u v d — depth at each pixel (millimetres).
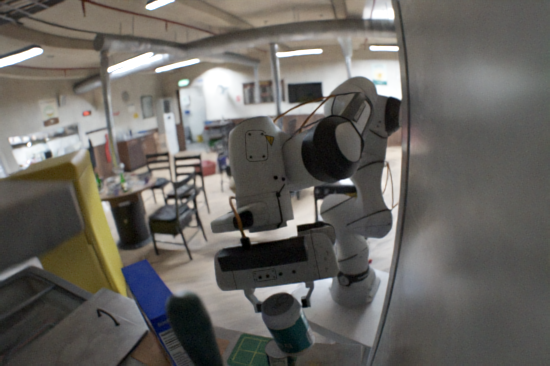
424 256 230
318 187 2101
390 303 394
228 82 7660
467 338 107
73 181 1530
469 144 132
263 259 363
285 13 3618
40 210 91
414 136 292
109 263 1851
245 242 373
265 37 3586
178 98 8345
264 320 394
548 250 65
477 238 117
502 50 85
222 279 431
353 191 2034
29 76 3476
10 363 568
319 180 434
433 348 152
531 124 72
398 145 6920
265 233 3148
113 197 2518
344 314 855
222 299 2093
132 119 7089
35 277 1002
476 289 108
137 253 2821
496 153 98
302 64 6951
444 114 177
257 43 3701
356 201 809
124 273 527
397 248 396
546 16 68
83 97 5245
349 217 805
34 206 88
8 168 3636
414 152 295
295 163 442
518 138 80
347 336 754
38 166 1564
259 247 374
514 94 80
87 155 2070
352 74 6682
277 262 361
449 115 165
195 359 181
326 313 872
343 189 2051
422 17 189
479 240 114
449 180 172
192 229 3364
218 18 3096
